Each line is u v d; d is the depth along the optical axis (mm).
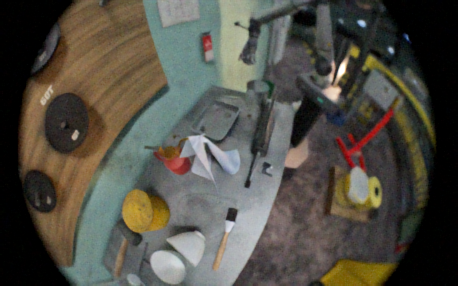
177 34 290
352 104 1810
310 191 1049
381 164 989
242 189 361
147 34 189
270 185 361
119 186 298
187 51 378
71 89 79
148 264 204
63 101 61
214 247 268
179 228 298
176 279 163
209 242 276
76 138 111
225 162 323
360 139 1333
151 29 199
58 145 66
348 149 1178
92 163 179
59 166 75
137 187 366
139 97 276
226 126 493
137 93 264
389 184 721
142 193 260
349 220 741
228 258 247
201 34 384
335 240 677
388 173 838
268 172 385
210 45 443
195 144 238
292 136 1037
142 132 353
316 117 704
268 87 465
